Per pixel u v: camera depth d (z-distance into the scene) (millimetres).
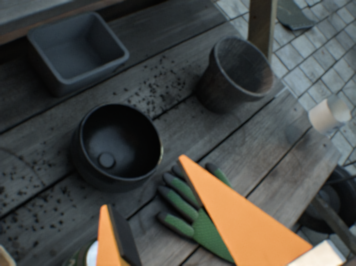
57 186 565
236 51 767
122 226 183
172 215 632
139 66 744
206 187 164
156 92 734
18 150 562
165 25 832
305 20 2993
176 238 616
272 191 754
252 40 890
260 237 135
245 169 748
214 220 150
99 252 167
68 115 627
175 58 799
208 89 739
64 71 657
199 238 611
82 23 672
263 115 843
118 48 666
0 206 514
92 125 599
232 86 681
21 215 522
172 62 789
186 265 601
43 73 611
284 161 808
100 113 590
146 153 618
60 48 674
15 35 668
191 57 822
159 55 782
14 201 526
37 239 517
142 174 599
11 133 569
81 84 638
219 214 151
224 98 727
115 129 623
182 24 859
